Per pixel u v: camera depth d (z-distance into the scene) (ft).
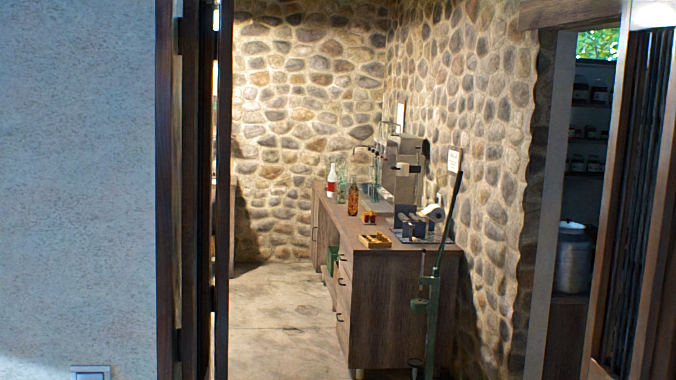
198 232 5.148
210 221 5.577
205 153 5.415
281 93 19.857
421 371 13.300
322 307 16.841
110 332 4.411
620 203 6.079
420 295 12.461
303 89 19.934
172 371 4.499
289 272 19.779
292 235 20.715
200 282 5.405
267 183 20.267
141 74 4.137
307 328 15.358
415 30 16.396
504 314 10.416
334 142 20.323
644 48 5.801
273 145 20.076
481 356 11.325
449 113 13.622
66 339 4.376
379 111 20.365
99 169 4.206
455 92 13.211
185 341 4.773
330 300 17.411
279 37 19.537
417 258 12.316
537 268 10.009
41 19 3.991
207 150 5.412
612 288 5.973
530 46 9.704
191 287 4.703
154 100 4.178
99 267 4.320
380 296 12.348
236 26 19.311
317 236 18.548
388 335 12.517
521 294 10.050
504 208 10.577
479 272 11.585
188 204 4.593
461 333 12.458
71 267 4.294
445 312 12.601
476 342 11.728
